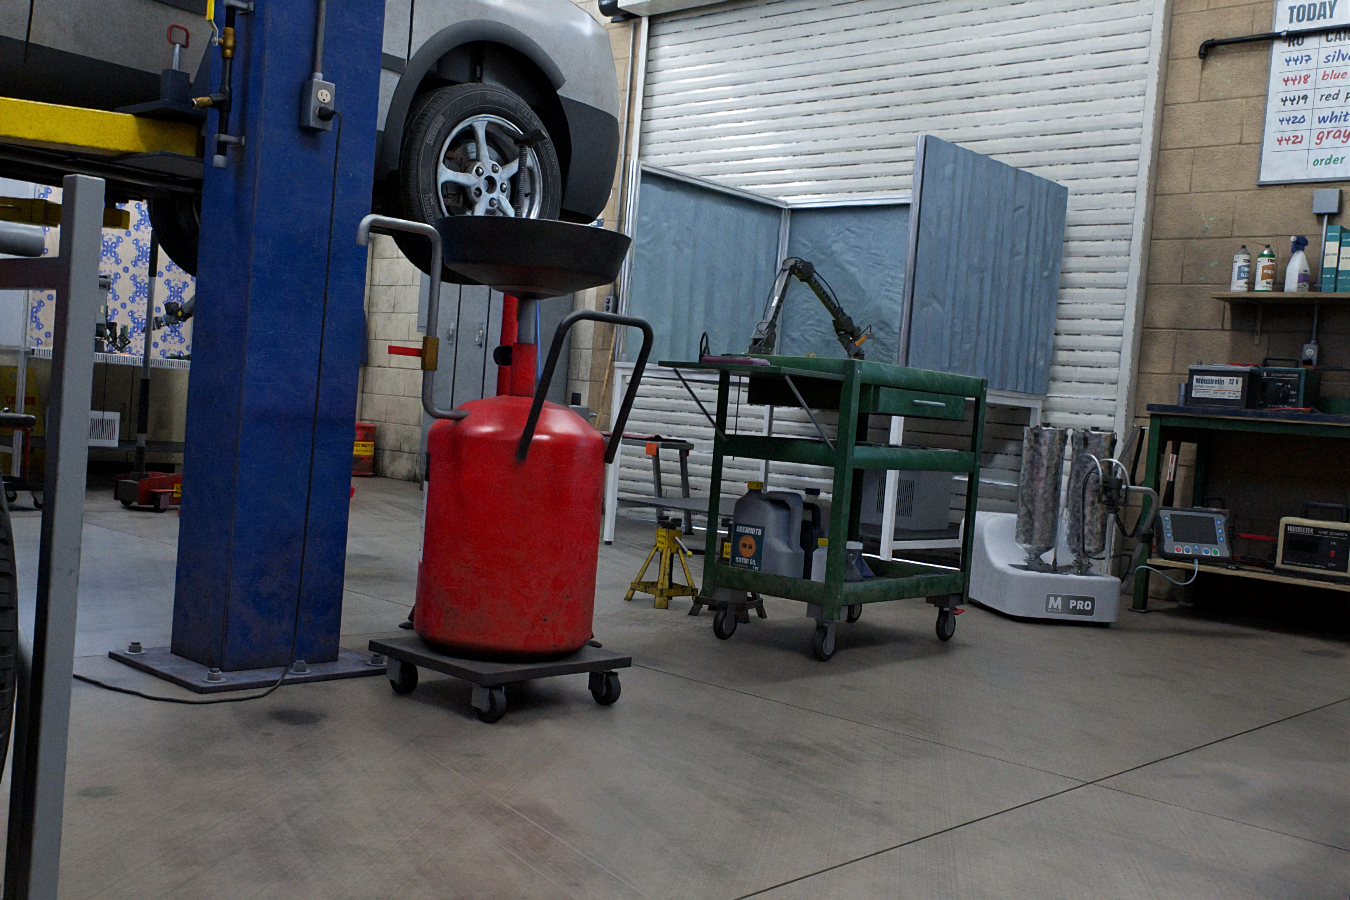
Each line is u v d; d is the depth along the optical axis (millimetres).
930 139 5451
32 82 3365
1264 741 3285
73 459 1341
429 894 1847
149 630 3534
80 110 3147
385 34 4049
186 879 1832
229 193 3073
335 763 2443
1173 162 6184
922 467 4126
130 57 3507
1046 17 6604
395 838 2064
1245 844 2403
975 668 3969
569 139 4670
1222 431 6002
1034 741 3078
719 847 2146
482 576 2884
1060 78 6534
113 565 4618
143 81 3547
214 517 3079
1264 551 5868
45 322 7893
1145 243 6203
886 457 3958
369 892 1837
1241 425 5383
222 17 3115
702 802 2384
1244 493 5931
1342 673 4447
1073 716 3393
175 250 5316
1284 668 4451
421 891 1856
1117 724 3340
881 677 3705
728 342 7186
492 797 2313
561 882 1934
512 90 4621
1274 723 3517
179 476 6533
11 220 5039
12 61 3313
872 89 7260
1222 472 5997
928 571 4501
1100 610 5038
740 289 7243
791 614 4756
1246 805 2671
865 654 4054
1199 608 5952
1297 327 5803
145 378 6456
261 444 3057
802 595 3872
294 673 3076
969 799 2547
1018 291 6069
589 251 2907
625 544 6679
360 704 2906
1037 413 6357
